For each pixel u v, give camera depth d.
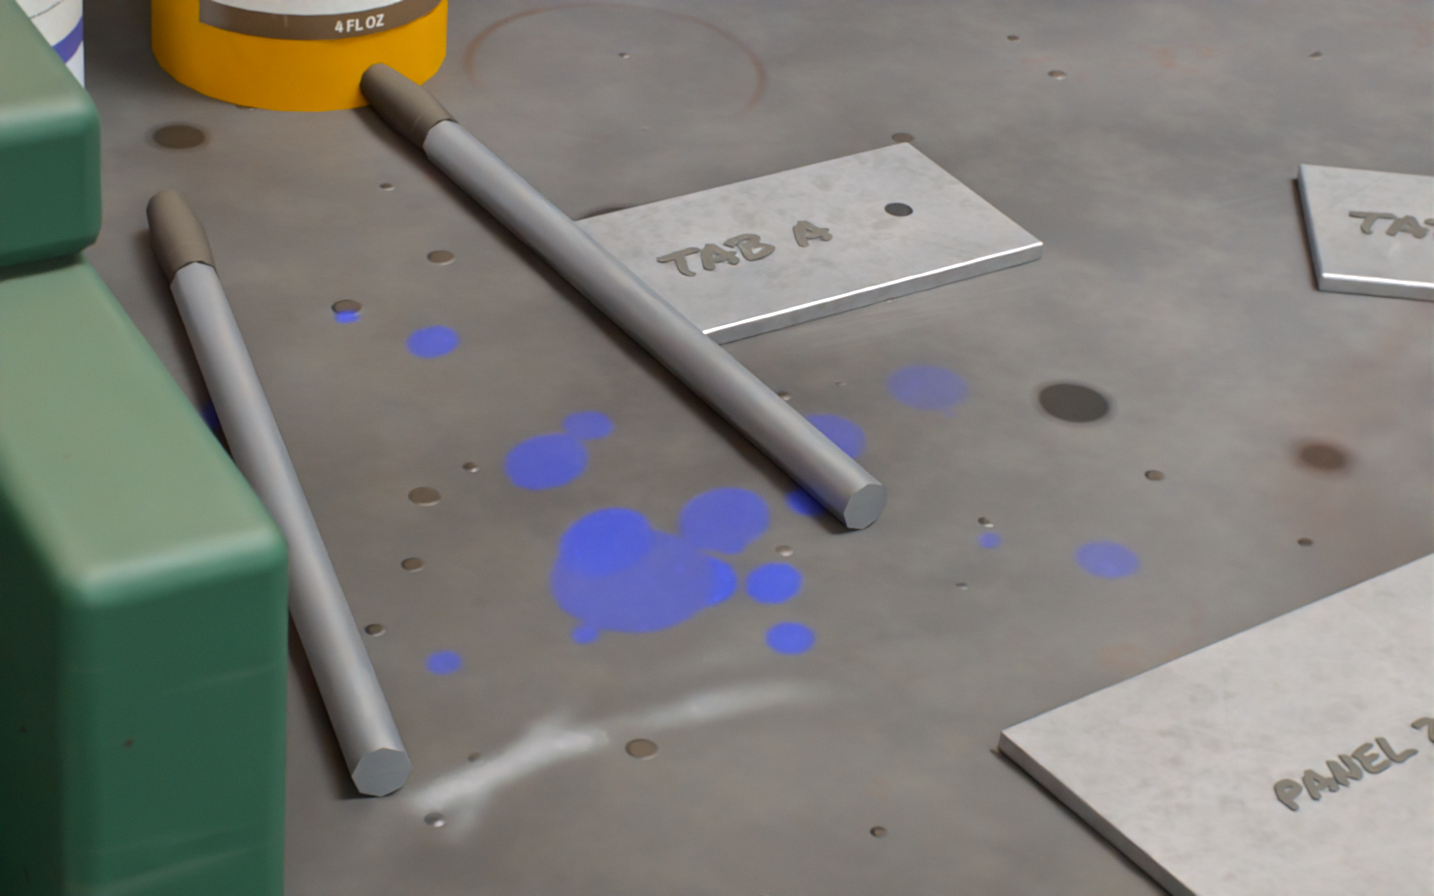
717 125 0.590
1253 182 0.585
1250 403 0.521
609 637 0.456
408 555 0.470
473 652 0.451
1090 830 0.427
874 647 0.458
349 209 0.554
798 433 0.490
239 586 0.254
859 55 0.618
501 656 0.451
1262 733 0.442
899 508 0.488
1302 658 0.457
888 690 0.450
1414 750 0.441
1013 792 0.433
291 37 0.576
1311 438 0.513
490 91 0.595
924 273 0.543
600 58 0.609
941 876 0.418
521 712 0.441
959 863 0.420
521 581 0.466
